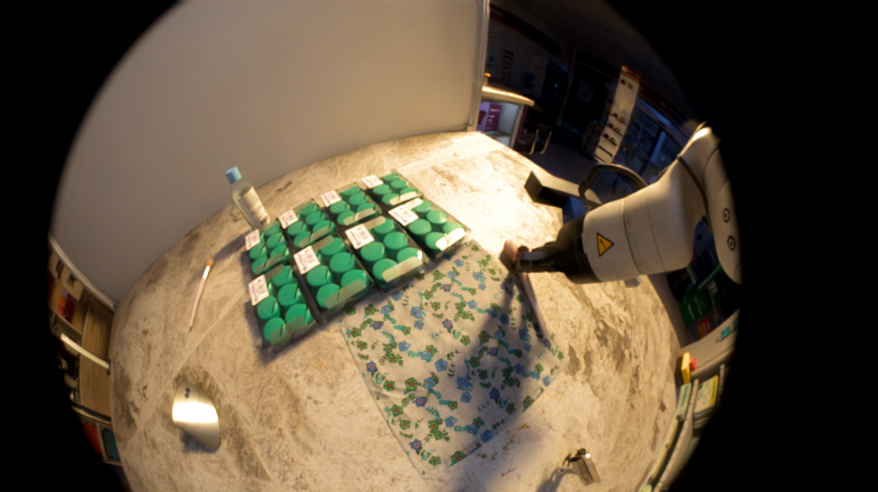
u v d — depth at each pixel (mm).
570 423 165
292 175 524
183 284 326
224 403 201
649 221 57
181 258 377
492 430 186
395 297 295
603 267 115
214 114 267
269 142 429
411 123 597
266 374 234
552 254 181
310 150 519
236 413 195
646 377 148
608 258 106
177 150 257
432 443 185
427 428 197
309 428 197
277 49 225
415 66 417
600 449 117
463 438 185
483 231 363
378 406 215
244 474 139
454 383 226
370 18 237
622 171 94
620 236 89
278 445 178
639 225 68
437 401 215
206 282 326
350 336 266
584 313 256
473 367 235
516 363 231
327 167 528
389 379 233
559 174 1959
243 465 148
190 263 362
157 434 116
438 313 279
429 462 171
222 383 218
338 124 495
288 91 342
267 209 439
